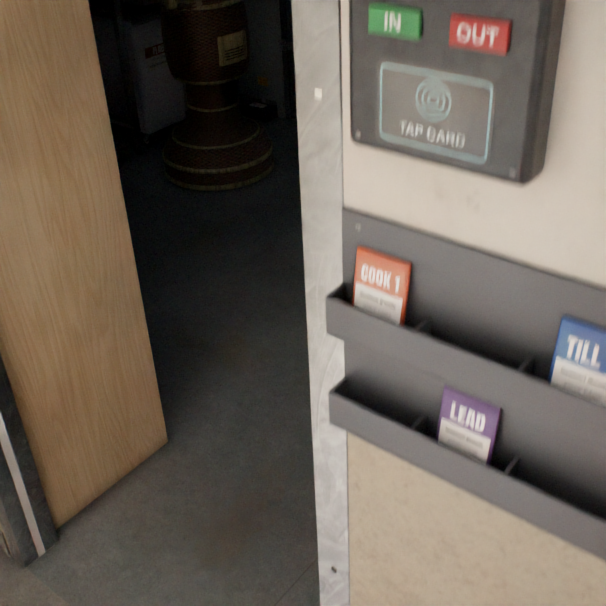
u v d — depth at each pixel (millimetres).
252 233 3388
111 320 2003
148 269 3174
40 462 1961
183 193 3745
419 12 561
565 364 648
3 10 1522
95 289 1928
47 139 1689
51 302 1833
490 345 703
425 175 670
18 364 1813
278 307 2908
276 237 3350
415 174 677
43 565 1987
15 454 1840
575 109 563
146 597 1896
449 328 725
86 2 1661
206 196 3708
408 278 721
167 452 2303
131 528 2073
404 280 723
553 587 801
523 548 802
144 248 3318
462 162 599
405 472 867
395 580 973
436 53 571
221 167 3693
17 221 1693
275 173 3890
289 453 2279
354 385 846
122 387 2111
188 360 2664
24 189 1682
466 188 650
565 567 777
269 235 3367
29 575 1963
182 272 3143
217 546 2013
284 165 3966
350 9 601
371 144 646
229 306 2927
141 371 2151
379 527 944
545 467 727
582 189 587
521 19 520
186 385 2555
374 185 711
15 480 1867
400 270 723
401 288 728
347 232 751
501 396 683
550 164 594
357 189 725
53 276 1815
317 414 917
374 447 881
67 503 2082
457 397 751
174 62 3566
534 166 573
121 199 1905
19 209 1688
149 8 4147
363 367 824
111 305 1987
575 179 587
